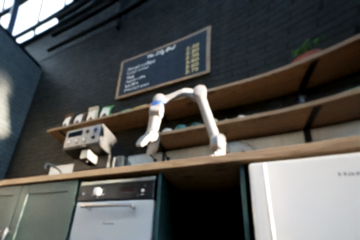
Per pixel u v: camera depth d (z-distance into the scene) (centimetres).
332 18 163.7
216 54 196.8
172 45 224.5
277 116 131.9
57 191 134.9
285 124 137.5
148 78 222.3
